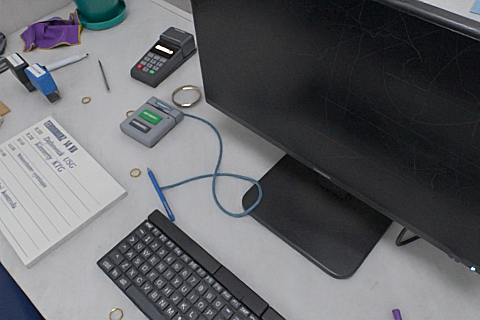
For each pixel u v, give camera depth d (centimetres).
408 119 45.9
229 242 71.0
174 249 68.5
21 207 75.8
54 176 80.0
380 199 58.4
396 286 64.8
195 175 80.3
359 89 48.1
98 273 68.5
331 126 55.8
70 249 71.5
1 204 76.4
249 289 63.8
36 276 68.7
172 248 68.7
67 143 85.3
